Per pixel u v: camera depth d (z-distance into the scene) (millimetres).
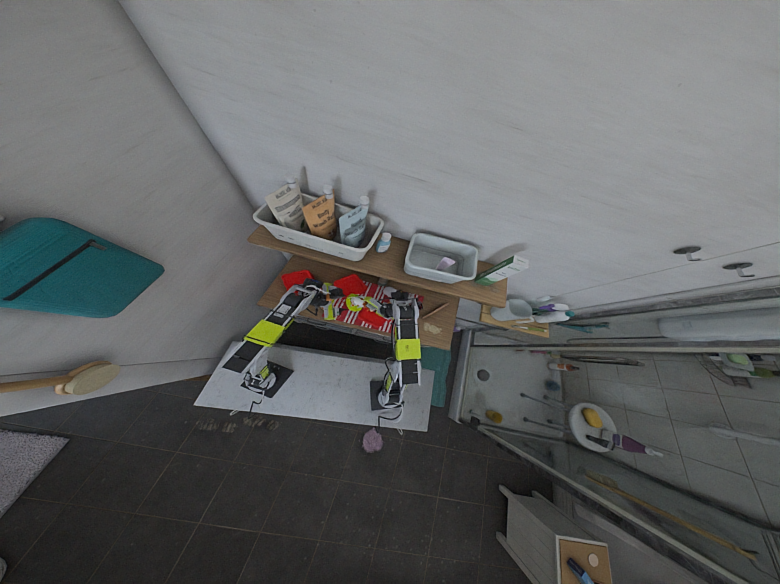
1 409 367
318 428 1414
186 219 533
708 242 471
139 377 604
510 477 1502
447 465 1462
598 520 1135
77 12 274
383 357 1704
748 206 380
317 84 344
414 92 326
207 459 1246
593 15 228
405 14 255
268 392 841
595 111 302
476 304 1215
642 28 229
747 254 479
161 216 475
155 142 408
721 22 215
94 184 355
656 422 1203
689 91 264
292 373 899
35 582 961
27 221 282
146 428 1255
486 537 1332
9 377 359
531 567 1115
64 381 395
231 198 638
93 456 1165
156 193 447
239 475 1242
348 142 430
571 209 467
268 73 345
